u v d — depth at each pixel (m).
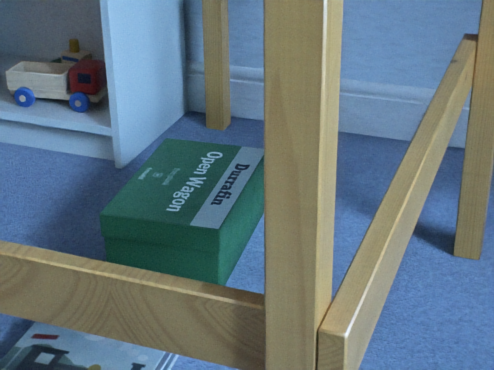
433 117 1.036
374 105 1.856
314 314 0.662
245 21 1.896
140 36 1.746
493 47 1.278
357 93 1.862
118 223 1.344
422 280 1.388
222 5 1.807
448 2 1.722
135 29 1.721
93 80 1.774
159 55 1.841
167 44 1.871
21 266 0.771
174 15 1.882
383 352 1.226
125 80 1.713
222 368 1.198
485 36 1.276
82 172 1.747
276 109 0.598
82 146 1.807
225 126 1.930
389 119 1.857
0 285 0.791
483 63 1.294
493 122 1.327
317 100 0.584
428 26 1.757
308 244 0.636
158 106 1.874
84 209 1.609
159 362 1.157
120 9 1.652
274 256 0.652
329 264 0.676
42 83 1.801
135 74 1.750
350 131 1.902
